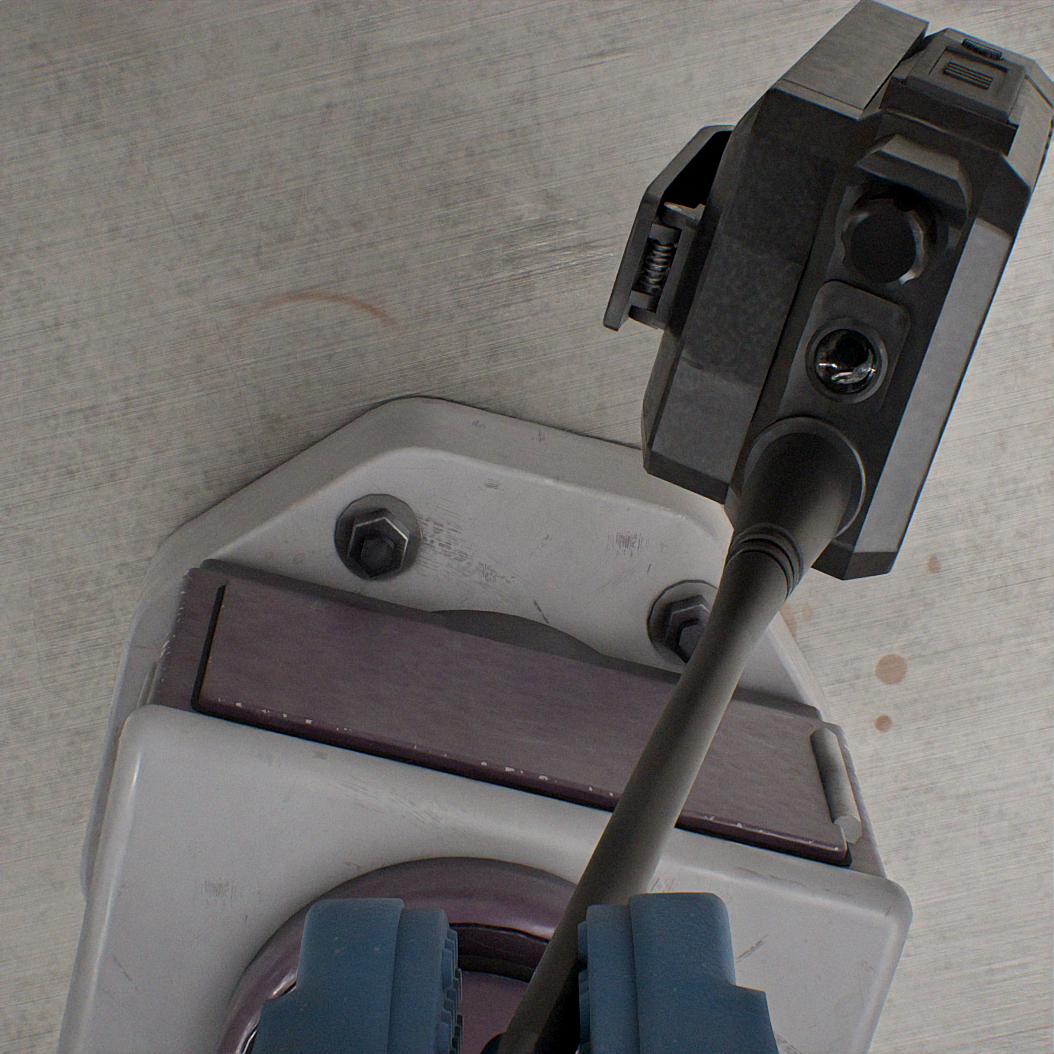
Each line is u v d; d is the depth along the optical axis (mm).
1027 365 766
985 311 306
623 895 202
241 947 630
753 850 634
